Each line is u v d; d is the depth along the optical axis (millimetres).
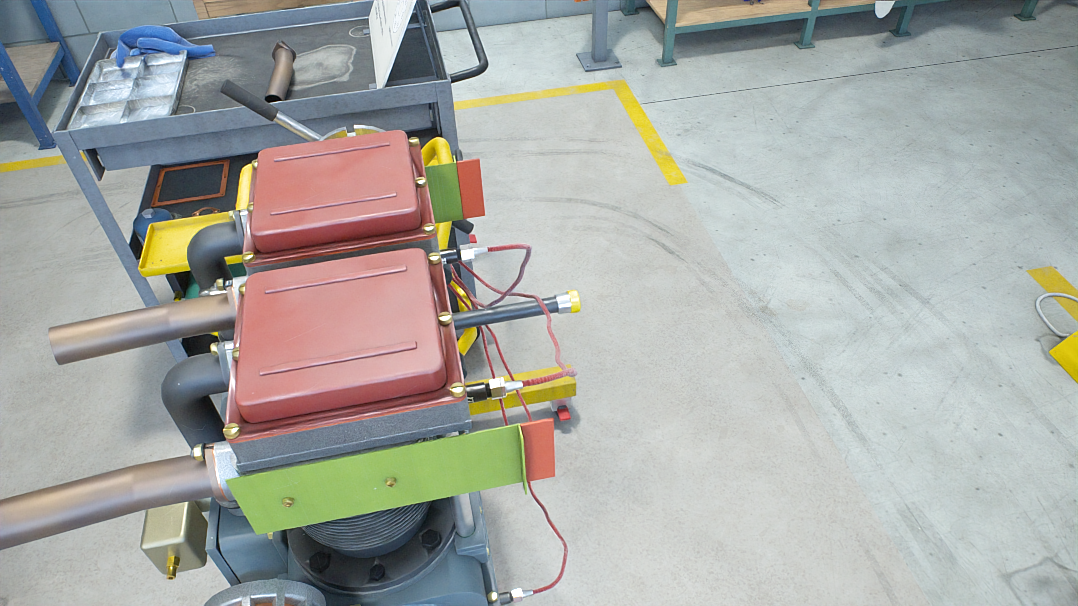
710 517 1888
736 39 3762
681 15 3514
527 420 2121
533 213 2797
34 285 2596
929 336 2300
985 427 2055
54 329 766
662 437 2066
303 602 710
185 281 2078
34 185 3033
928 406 2112
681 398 2160
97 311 2493
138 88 1774
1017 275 2481
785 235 2663
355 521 742
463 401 628
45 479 2027
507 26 3947
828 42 3711
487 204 2846
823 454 2010
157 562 961
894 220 2705
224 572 909
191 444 797
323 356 624
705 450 2031
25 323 2462
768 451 2022
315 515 683
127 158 1671
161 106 1710
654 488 1953
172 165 2195
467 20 1892
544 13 3973
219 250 893
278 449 619
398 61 1838
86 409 2196
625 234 2694
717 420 2101
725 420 2100
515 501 1938
